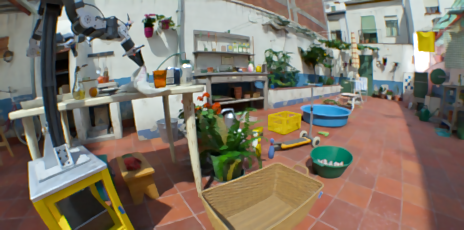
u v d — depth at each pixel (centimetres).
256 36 391.2
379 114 255.8
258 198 87.5
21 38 114.0
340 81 704.6
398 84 423.0
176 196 97.6
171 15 273.3
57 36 44.5
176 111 223.6
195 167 92.2
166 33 275.7
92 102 53.7
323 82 599.7
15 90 111.2
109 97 58.0
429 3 240.5
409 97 364.2
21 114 32.5
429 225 24.6
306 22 529.4
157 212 80.1
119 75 242.3
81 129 168.3
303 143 161.1
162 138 193.0
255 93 351.2
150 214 77.4
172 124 189.1
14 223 28.7
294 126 214.6
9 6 75.0
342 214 62.4
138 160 94.5
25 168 81.2
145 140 201.0
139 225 66.9
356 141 152.7
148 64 268.4
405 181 62.0
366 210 57.3
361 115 263.7
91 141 179.1
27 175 73.1
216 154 120.5
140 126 198.4
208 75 274.3
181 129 230.3
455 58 66.6
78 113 164.1
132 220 69.5
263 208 82.8
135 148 174.3
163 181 114.4
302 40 509.8
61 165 36.3
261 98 353.7
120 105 250.5
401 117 211.3
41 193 22.3
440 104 160.6
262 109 374.7
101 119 219.5
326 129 209.0
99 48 212.7
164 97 130.1
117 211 48.0
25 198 49.4
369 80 558.7
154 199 92.2
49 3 27.7
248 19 370.2
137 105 193.1
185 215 80.1
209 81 276.9
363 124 207.9
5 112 110.5
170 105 217.8
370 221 48.7
